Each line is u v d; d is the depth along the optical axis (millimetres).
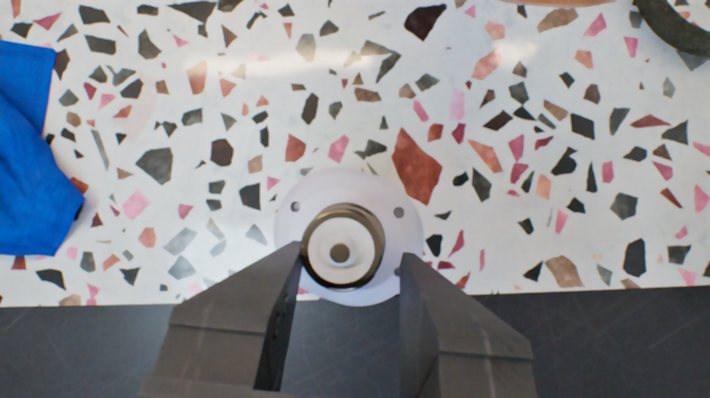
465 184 360
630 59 356
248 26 361
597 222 358
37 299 368
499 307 361
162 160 364
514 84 358
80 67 365
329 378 365
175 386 104
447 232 360
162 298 366
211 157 363
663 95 356
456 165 360
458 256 360
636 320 359
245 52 362
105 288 366
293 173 362
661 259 357
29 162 351
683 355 359
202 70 363
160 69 363
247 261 364
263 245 363
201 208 364
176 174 364
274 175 362
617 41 356
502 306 361
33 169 349
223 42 362
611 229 358
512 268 360
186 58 363
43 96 364
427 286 162
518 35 357
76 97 365
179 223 364
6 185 341
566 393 361
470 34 358
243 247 364
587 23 356
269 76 362
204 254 364
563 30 357
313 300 364
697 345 359
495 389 115
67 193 346
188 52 363
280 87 362
